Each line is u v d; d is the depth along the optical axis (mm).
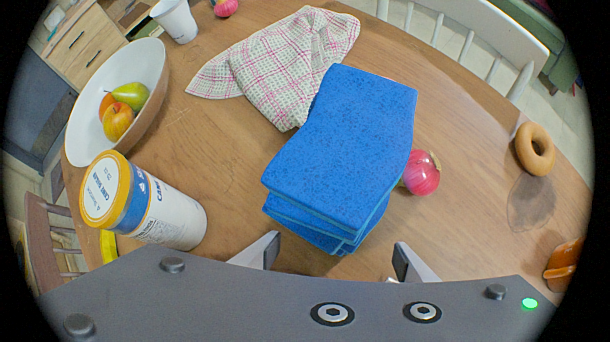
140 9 1382
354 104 166
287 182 155
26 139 1461
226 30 522
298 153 160
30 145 1531
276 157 162
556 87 948
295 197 151
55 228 447
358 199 143
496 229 272
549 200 258
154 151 430
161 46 416
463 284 51
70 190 457
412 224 304
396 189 325
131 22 1324
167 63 391
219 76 442
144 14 1319
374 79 171
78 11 884
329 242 189
